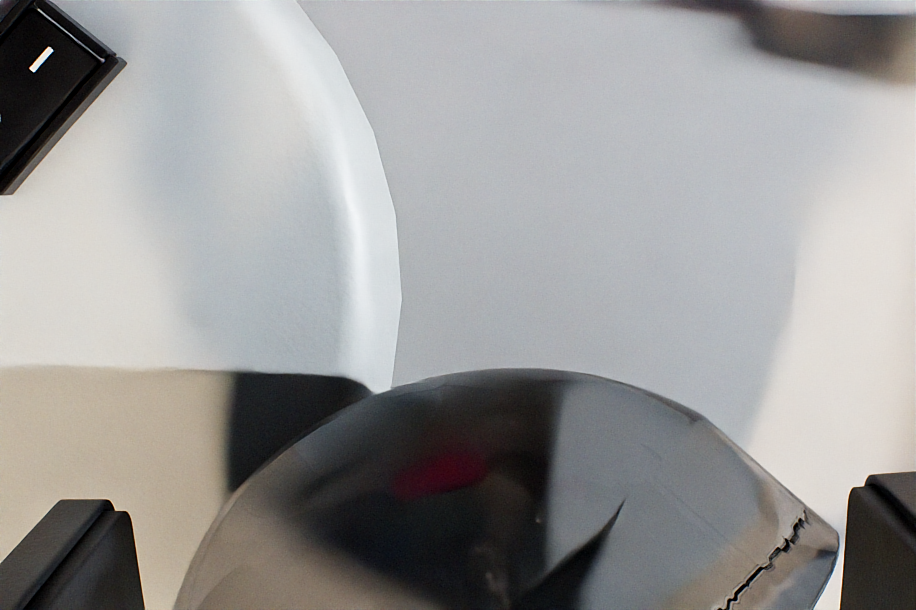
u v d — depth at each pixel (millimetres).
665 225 178
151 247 162
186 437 165
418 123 178
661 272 179
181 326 163
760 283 178
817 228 177
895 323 178
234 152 161
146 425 165
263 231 162
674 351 180
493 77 176
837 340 179
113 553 122
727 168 177
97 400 164
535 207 179
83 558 114
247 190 161
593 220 178
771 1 173
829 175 176
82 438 165
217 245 162
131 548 129
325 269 163
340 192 162
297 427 165
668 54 175
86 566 113
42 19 154
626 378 181
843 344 179
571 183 178
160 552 168
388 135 178
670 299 179
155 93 160
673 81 175
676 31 174
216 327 163
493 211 179
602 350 181
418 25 176
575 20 175
